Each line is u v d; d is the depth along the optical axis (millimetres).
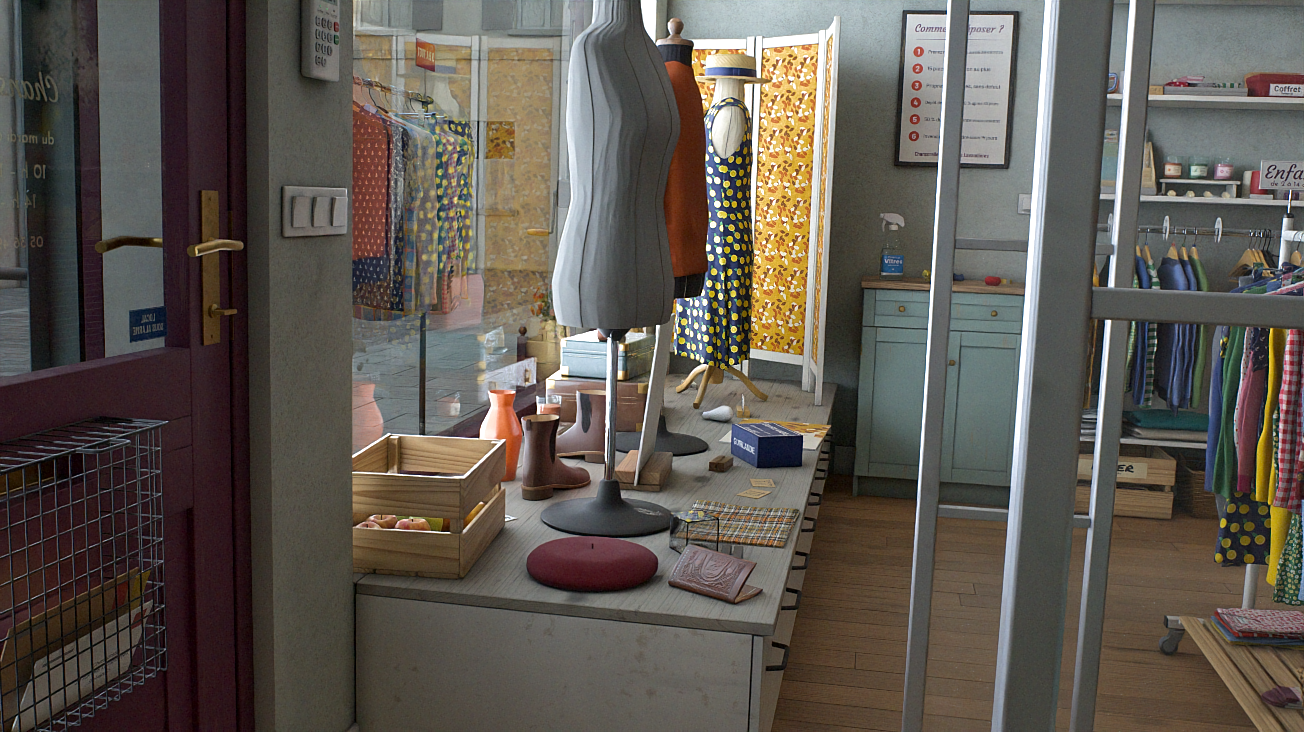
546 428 2861
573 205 2550
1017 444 614
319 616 2094
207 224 1737
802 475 3240
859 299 4981
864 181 4917
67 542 1472
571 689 2166
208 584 1802
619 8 2529
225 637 1859
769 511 2810
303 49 1903
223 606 1848
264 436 1891
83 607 1377
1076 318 589
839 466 5069
